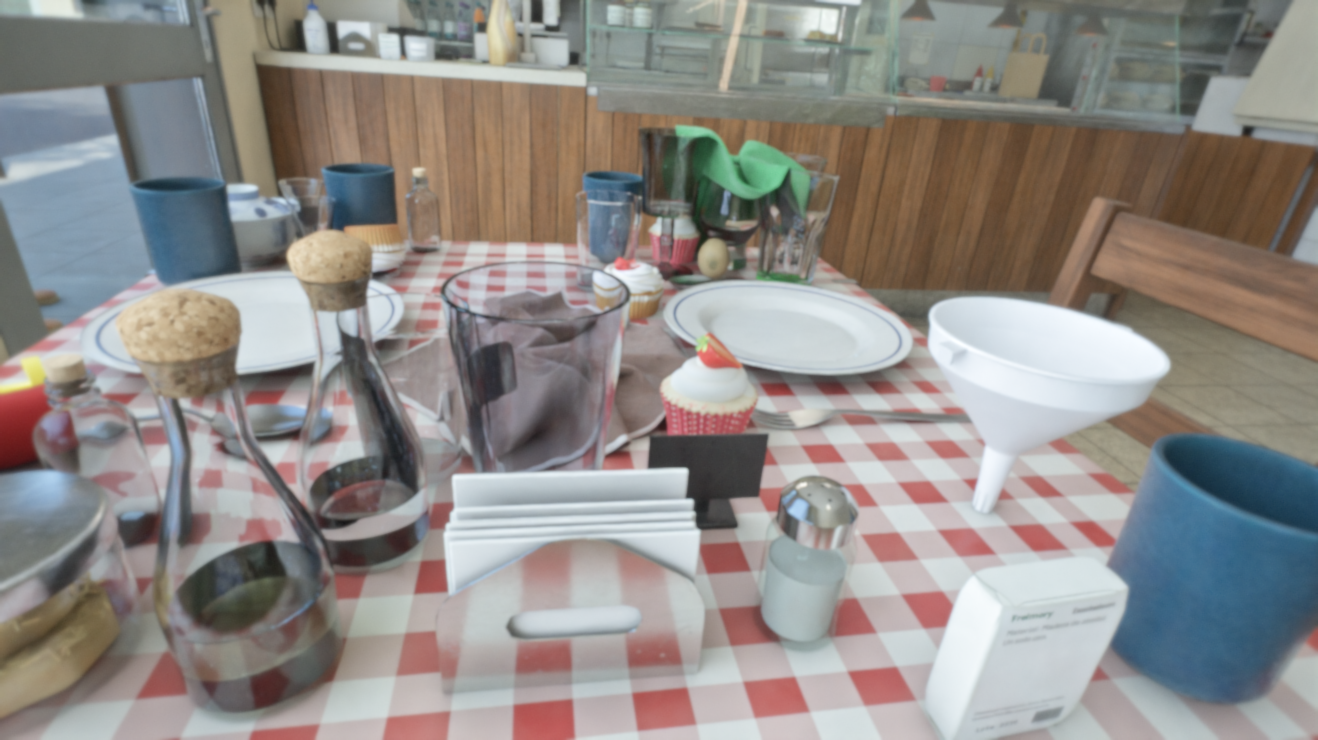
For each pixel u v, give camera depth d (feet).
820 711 0.934
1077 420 1.126
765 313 2.326
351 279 0.943
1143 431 2.460
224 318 0.708
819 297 2.407
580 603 0.881
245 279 2.155
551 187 8.244
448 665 0.895
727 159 2.485
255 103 7.236
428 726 0.874
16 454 1.262
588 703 0.921
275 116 7.465
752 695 0.950
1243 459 1.017
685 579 0.890
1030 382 1.091
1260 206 10.505
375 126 7.657
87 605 0.940
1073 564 0.866
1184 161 11.696
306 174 7.771
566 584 0.863
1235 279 2.201
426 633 1.010
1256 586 0.857
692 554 0.890
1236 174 10.847
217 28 6.409
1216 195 11.167
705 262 2.663
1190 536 0.896
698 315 2.176
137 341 0.669
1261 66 10.607
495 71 7.582
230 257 2.188
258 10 7.265
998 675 0.844
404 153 7.826
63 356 1.031
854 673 0.997
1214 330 10.359
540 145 8.010
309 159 7.706
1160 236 2.454
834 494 0.956
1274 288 2.092
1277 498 0.997
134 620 0.994
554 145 8.034
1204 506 0.873
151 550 1.127
